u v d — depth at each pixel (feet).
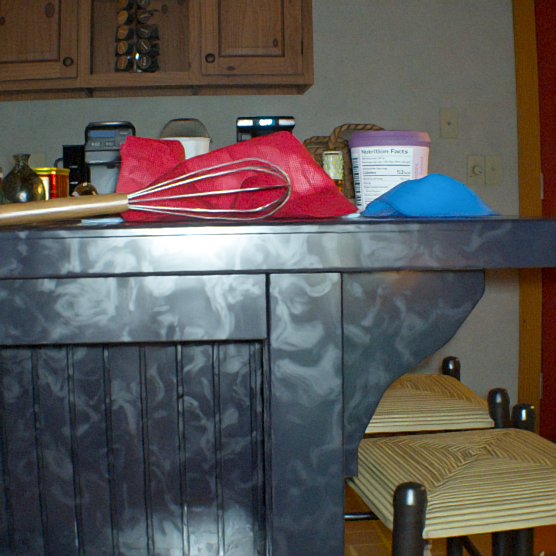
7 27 10.205
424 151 4.204
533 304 12.030
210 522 3.326
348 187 5.325
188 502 3.314
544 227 2.501
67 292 2.488
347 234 2.451
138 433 3.283
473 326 12.033
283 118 10.459
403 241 2.466
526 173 11.920
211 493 3.320
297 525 2.585
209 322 2.529
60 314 2.490
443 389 5.079
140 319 2.511
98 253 2.393
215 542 3.332
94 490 3.280
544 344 12.142
